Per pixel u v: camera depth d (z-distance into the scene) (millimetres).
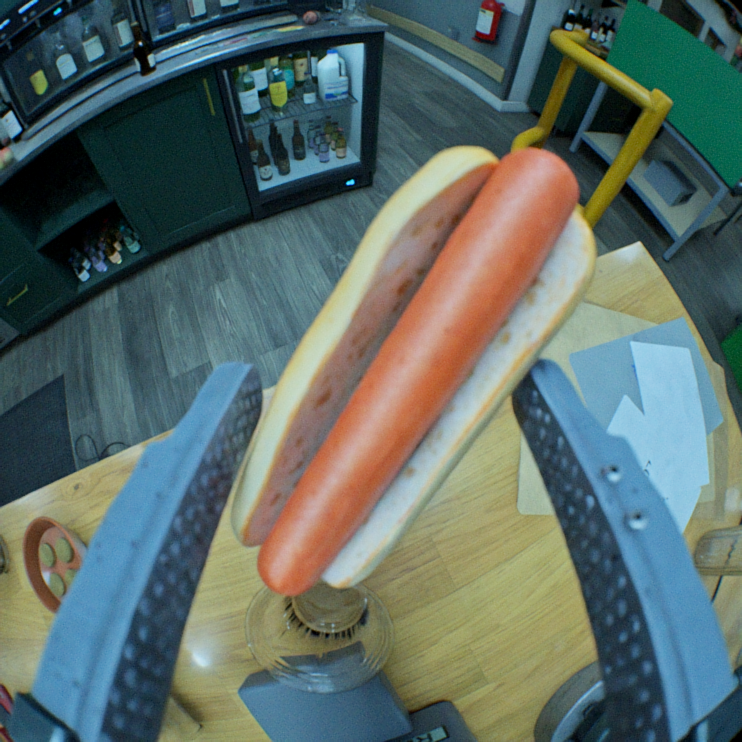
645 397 345
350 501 79
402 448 77
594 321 381
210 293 1478
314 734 185
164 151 1028
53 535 267
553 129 2123
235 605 270
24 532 266
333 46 905
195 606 266
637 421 335
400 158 1827
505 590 280
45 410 1248
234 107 995
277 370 1362
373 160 1542
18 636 203
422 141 1904
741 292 1702
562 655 248
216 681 236
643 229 1775
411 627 268
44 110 682
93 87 695
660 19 613
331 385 86
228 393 82
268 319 1437
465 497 313
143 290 1485
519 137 1385
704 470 311
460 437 81
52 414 1244
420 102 2111
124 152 930
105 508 292
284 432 81
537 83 1863
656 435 327
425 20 2092
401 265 74
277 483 89
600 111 1793
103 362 1353
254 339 1405
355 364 89
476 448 329
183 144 1047
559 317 67
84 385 1311
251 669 246
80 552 252
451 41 2031
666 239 1773
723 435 330
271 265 1532
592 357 362
